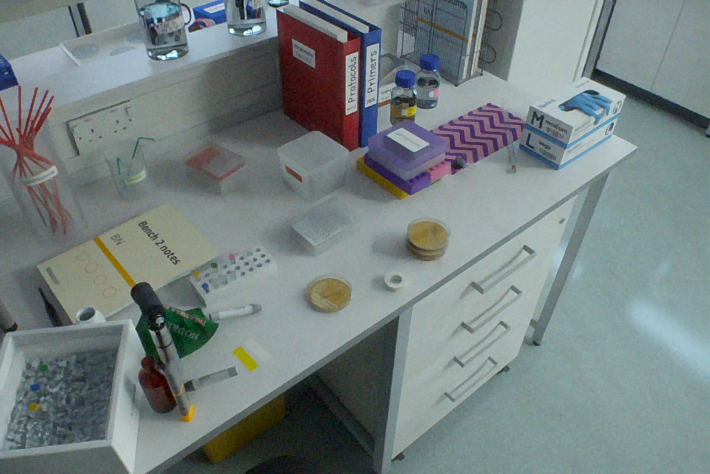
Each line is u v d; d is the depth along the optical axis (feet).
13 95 3.850
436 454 5.786
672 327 7.017
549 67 6.298
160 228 3.793
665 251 8.039
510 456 5.770
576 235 5.533
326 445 5.850
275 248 3.797
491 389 6.358
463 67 5.470
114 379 2.736
